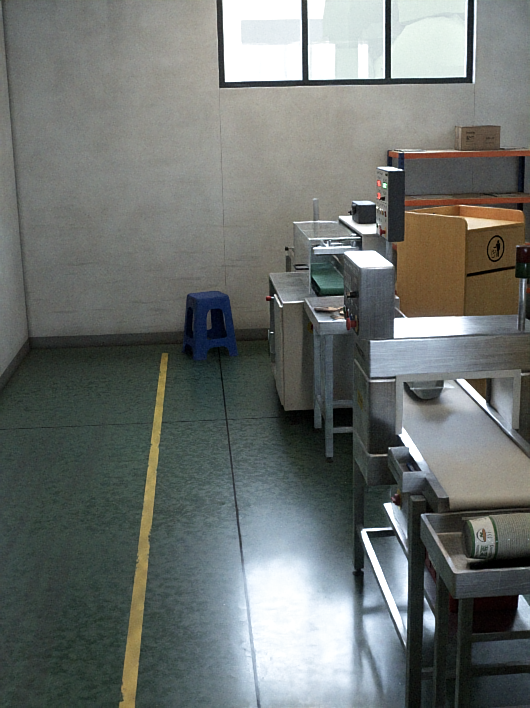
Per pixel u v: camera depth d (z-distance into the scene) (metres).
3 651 3.347
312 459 5.134
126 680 3.160
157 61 7.225
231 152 7.432
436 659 2.576
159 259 7.597
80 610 3.620
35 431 5.696
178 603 3.658
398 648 3.312
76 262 7.555
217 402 6.180
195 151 7.411
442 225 5.747
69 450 5.360
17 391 6.534
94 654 3.320
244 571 3.902
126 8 7.115
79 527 4.355
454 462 2.829
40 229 7.472
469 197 7.254
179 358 7.305
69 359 7.356
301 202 7.566
